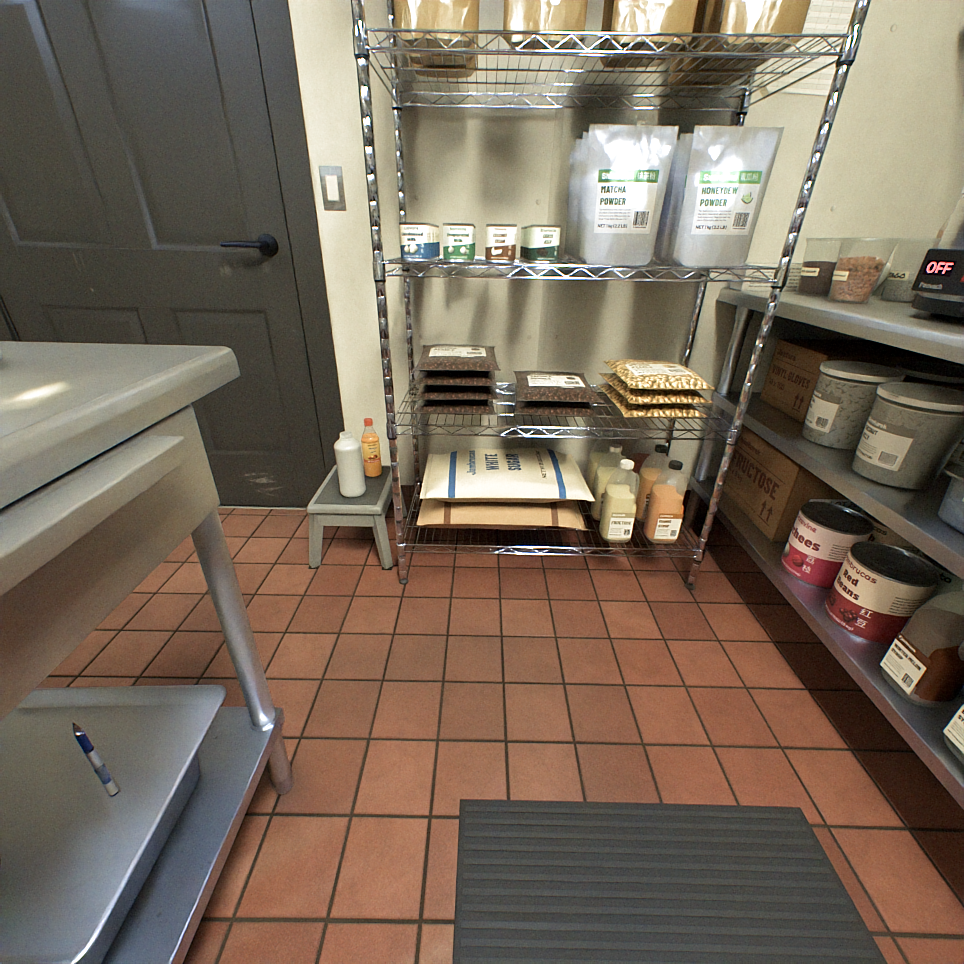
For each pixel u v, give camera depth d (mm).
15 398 409
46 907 529
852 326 980
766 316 1150
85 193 1444
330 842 889
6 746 691
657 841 896
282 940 767
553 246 1112
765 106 1323
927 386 1033
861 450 1061
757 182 1068
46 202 1456
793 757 1051
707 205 1086
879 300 1225
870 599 1035
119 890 524
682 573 1622
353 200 1437
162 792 636
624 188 1071
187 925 617
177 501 512
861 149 1368
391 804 949
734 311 1577
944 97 1313
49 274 1550
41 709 744
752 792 983
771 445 1430
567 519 1514
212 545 672
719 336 1616
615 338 1621
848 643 1064
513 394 1718
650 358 1653
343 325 1609
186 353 573
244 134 1368
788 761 1045
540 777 1001
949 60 1277
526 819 924
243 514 1921
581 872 851
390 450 1324
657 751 1057
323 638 1335
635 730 1101
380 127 1352
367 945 763
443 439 1805
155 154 1395
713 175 1065
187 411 526
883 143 1361
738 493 1600
